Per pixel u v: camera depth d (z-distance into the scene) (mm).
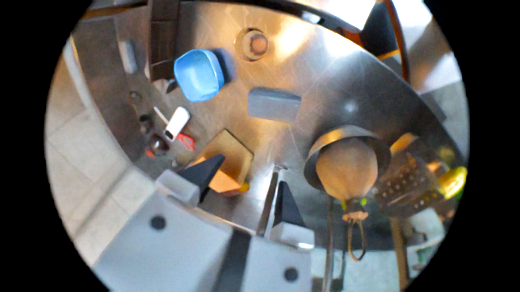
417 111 152
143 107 399
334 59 170
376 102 183
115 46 230
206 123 348
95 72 204
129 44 223
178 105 335
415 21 120
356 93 190
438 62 137
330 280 178
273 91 240
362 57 150
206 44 209
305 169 266
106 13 149
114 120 339
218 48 210
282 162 359
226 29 184
